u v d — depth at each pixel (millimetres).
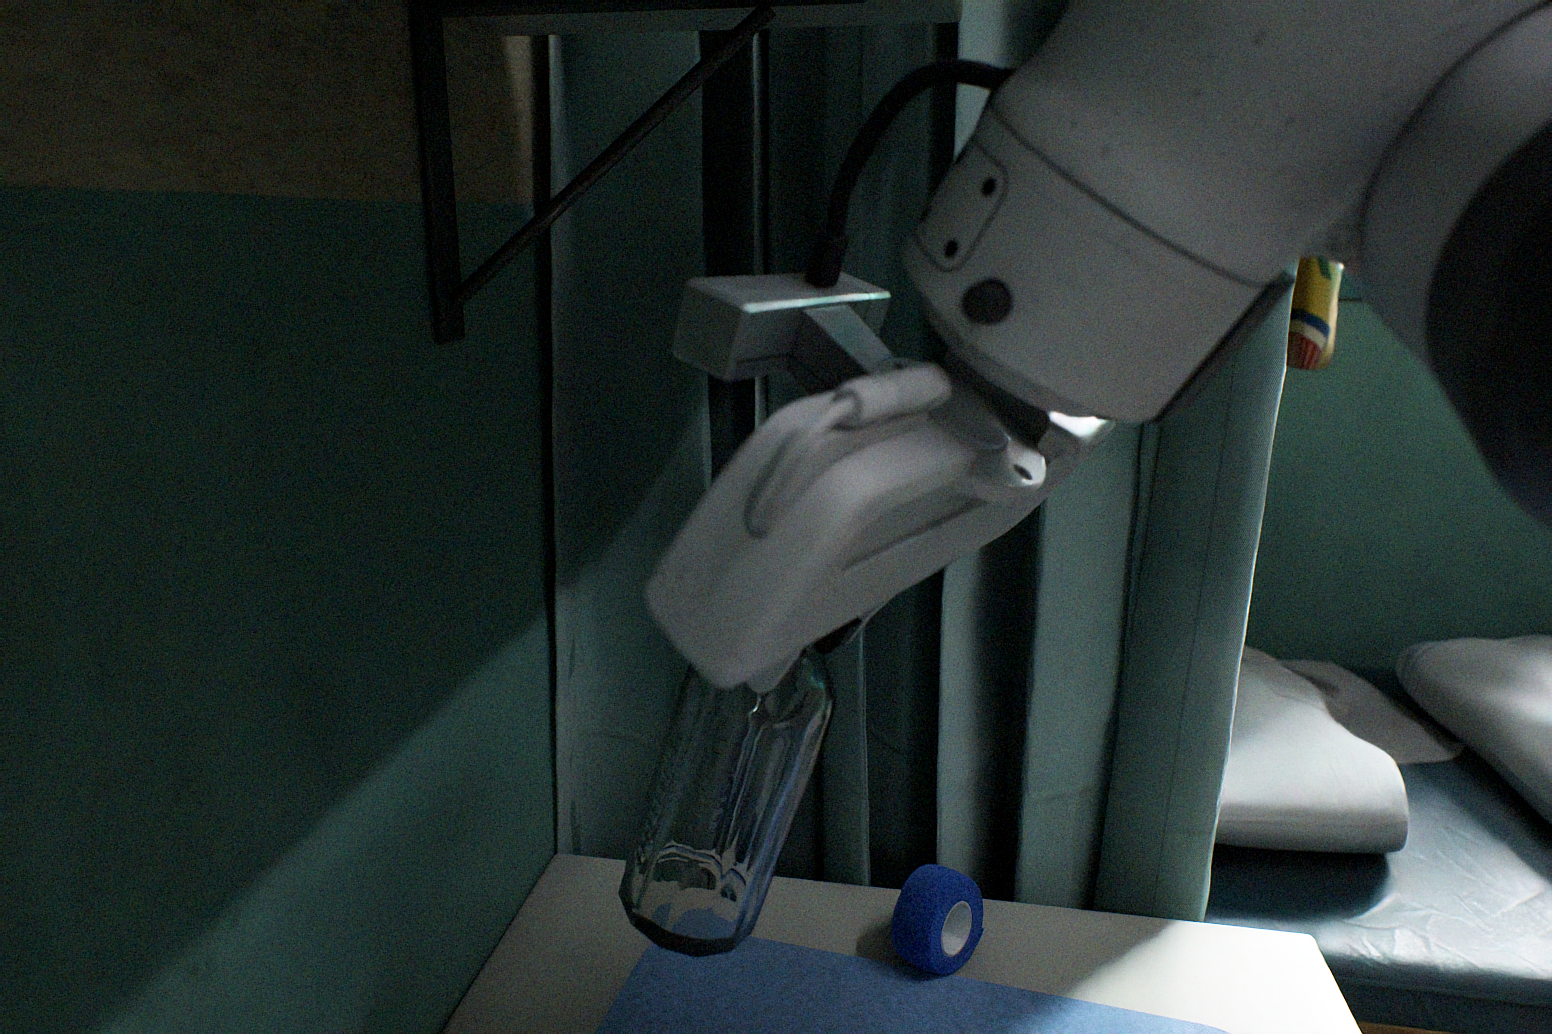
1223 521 581
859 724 637
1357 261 269
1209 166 243
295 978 418
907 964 587
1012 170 263
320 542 421
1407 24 223
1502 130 213
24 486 285
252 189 371
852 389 246
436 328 507
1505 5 234
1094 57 251
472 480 553
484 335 559
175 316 337
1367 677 1322
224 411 362
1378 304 269
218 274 356
